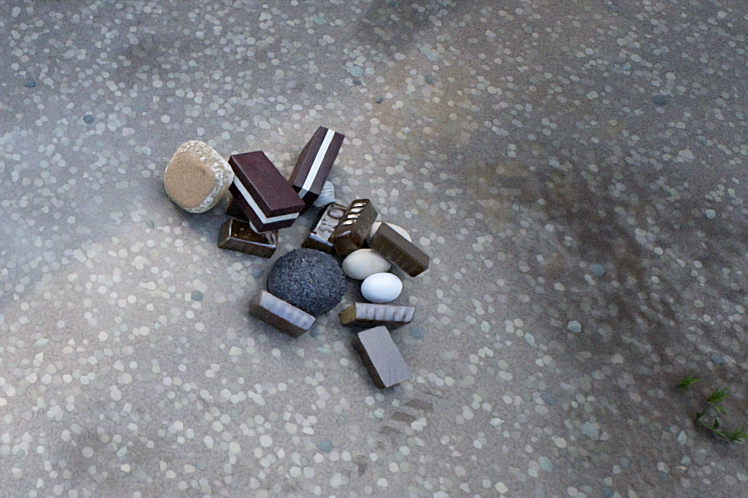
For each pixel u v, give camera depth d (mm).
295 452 650
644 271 715
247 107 806
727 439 635
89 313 709
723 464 638
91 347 694
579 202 748
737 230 731
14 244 741
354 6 863
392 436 654
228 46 842
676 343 684
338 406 666
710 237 729
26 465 650
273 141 787
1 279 726
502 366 678
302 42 842
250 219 681
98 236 743
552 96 804
